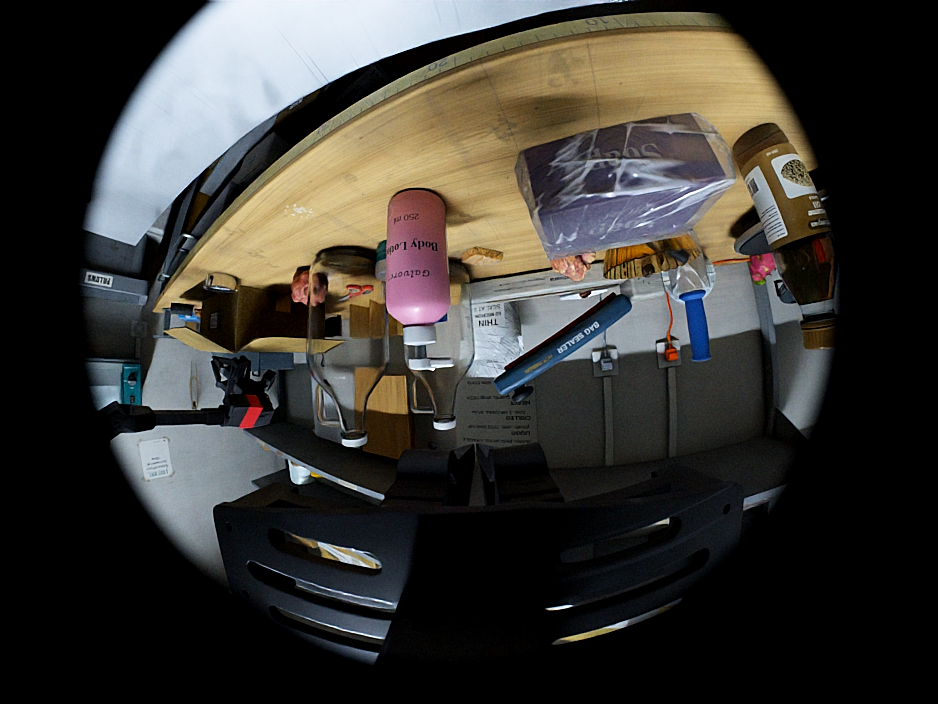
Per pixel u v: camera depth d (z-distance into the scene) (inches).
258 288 18.73
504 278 20.69
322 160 6.20
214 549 23.63
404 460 3.01
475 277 21.32
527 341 30.70
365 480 25.48
